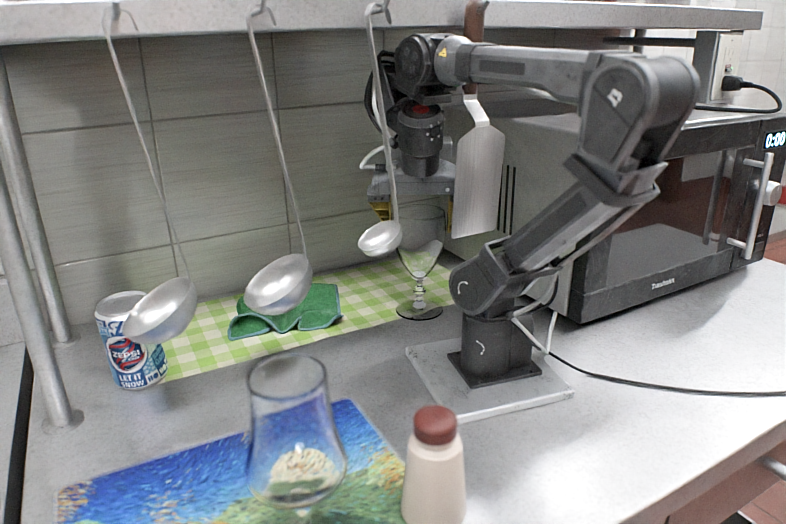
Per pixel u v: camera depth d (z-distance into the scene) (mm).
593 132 468
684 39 1033
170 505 526
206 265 959
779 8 3254
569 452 590
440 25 679
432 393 683
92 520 508
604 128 459
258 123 922
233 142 913
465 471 569
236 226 962
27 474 567
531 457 585
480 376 694
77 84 778
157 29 535
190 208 914
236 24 568
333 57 945
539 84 523
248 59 880
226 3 557
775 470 698
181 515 514
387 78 702
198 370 749
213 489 545
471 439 614
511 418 646
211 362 767
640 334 815
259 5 551
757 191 877
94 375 740
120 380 698
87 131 804
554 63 502
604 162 469
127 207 866
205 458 586
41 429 631
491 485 550
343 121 993
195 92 859
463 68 590
